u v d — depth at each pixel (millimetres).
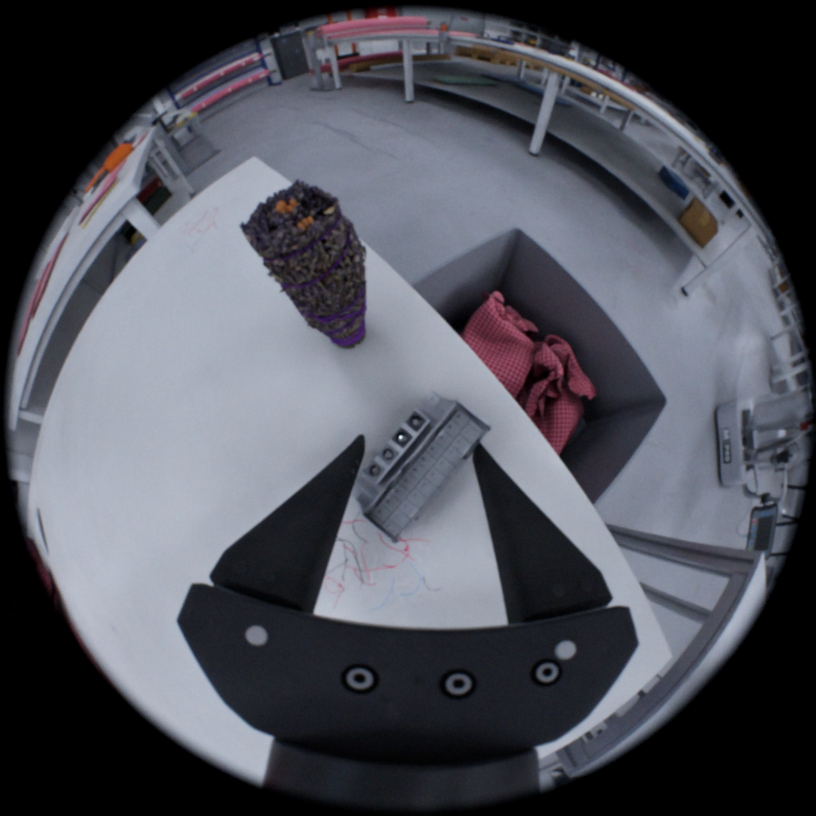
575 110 1180
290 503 106
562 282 636
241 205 249
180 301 224
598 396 788
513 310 827
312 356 204
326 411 196
